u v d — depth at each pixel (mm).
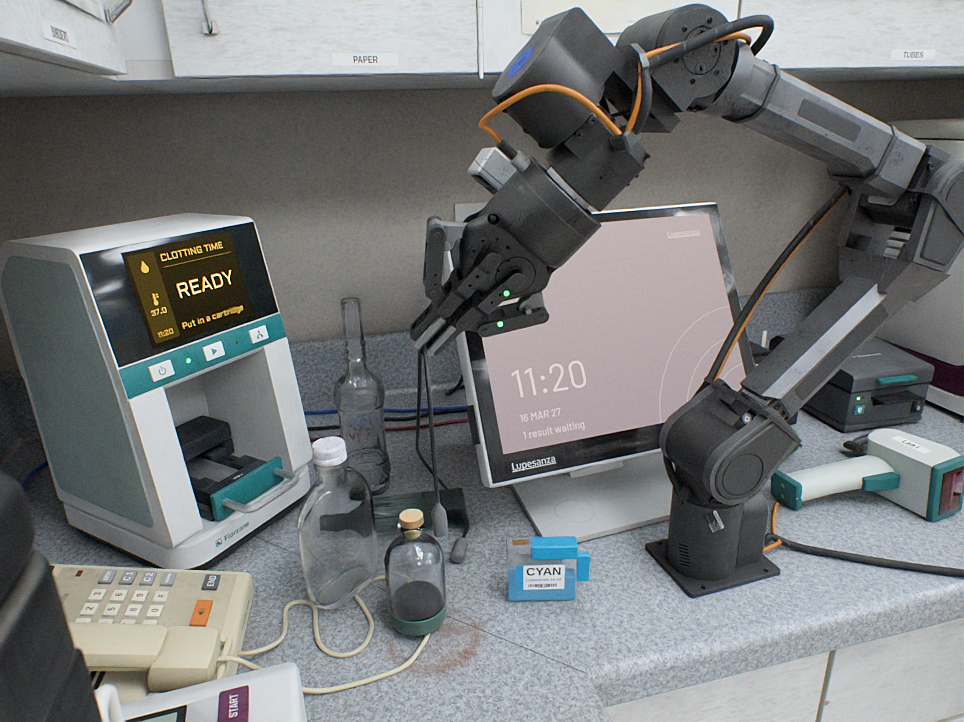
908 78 1062
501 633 562
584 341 692
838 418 888
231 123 891
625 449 687
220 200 919
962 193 526
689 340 729
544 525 693
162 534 612
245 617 571
